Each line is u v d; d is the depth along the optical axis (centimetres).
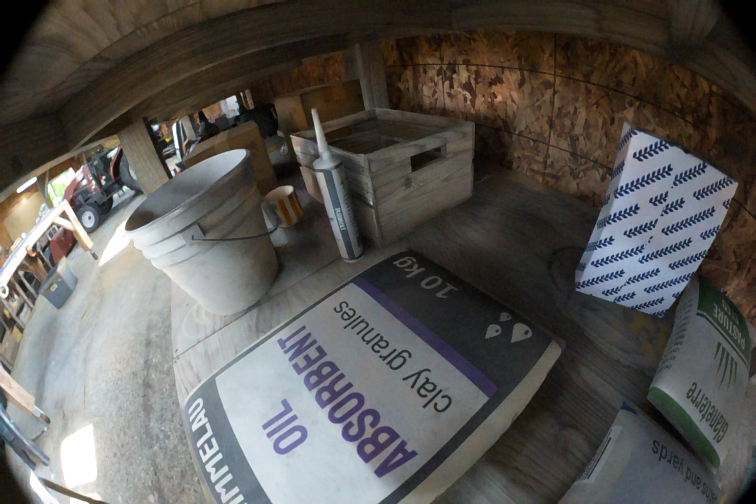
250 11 26.8
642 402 22.2
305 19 33.2
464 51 61.6
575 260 44.5
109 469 43.9
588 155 51.2
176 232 29.7
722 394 10.1
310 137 69.1
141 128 42.0
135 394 76.3
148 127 45.0
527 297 40.6
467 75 66.9
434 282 33.4
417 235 56.5
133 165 45.2
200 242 33.3
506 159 74.9
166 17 14.8
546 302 39.1
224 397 23.7
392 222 52.7
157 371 86.3
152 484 46.7
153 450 58.0
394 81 93.4
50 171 295.3
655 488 8.3
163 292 127.4
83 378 78.7
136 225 34.7
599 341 31.6
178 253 32.1
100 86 17.2
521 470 22.1
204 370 37.7
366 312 29.7
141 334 103.7
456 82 71.9
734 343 12.7
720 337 15.1
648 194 22.5
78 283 168.6
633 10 14.7
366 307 30.3
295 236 63.0
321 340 27.7
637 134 19.3
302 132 66.8
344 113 87.7
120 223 268.5
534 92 53.7
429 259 42.9
